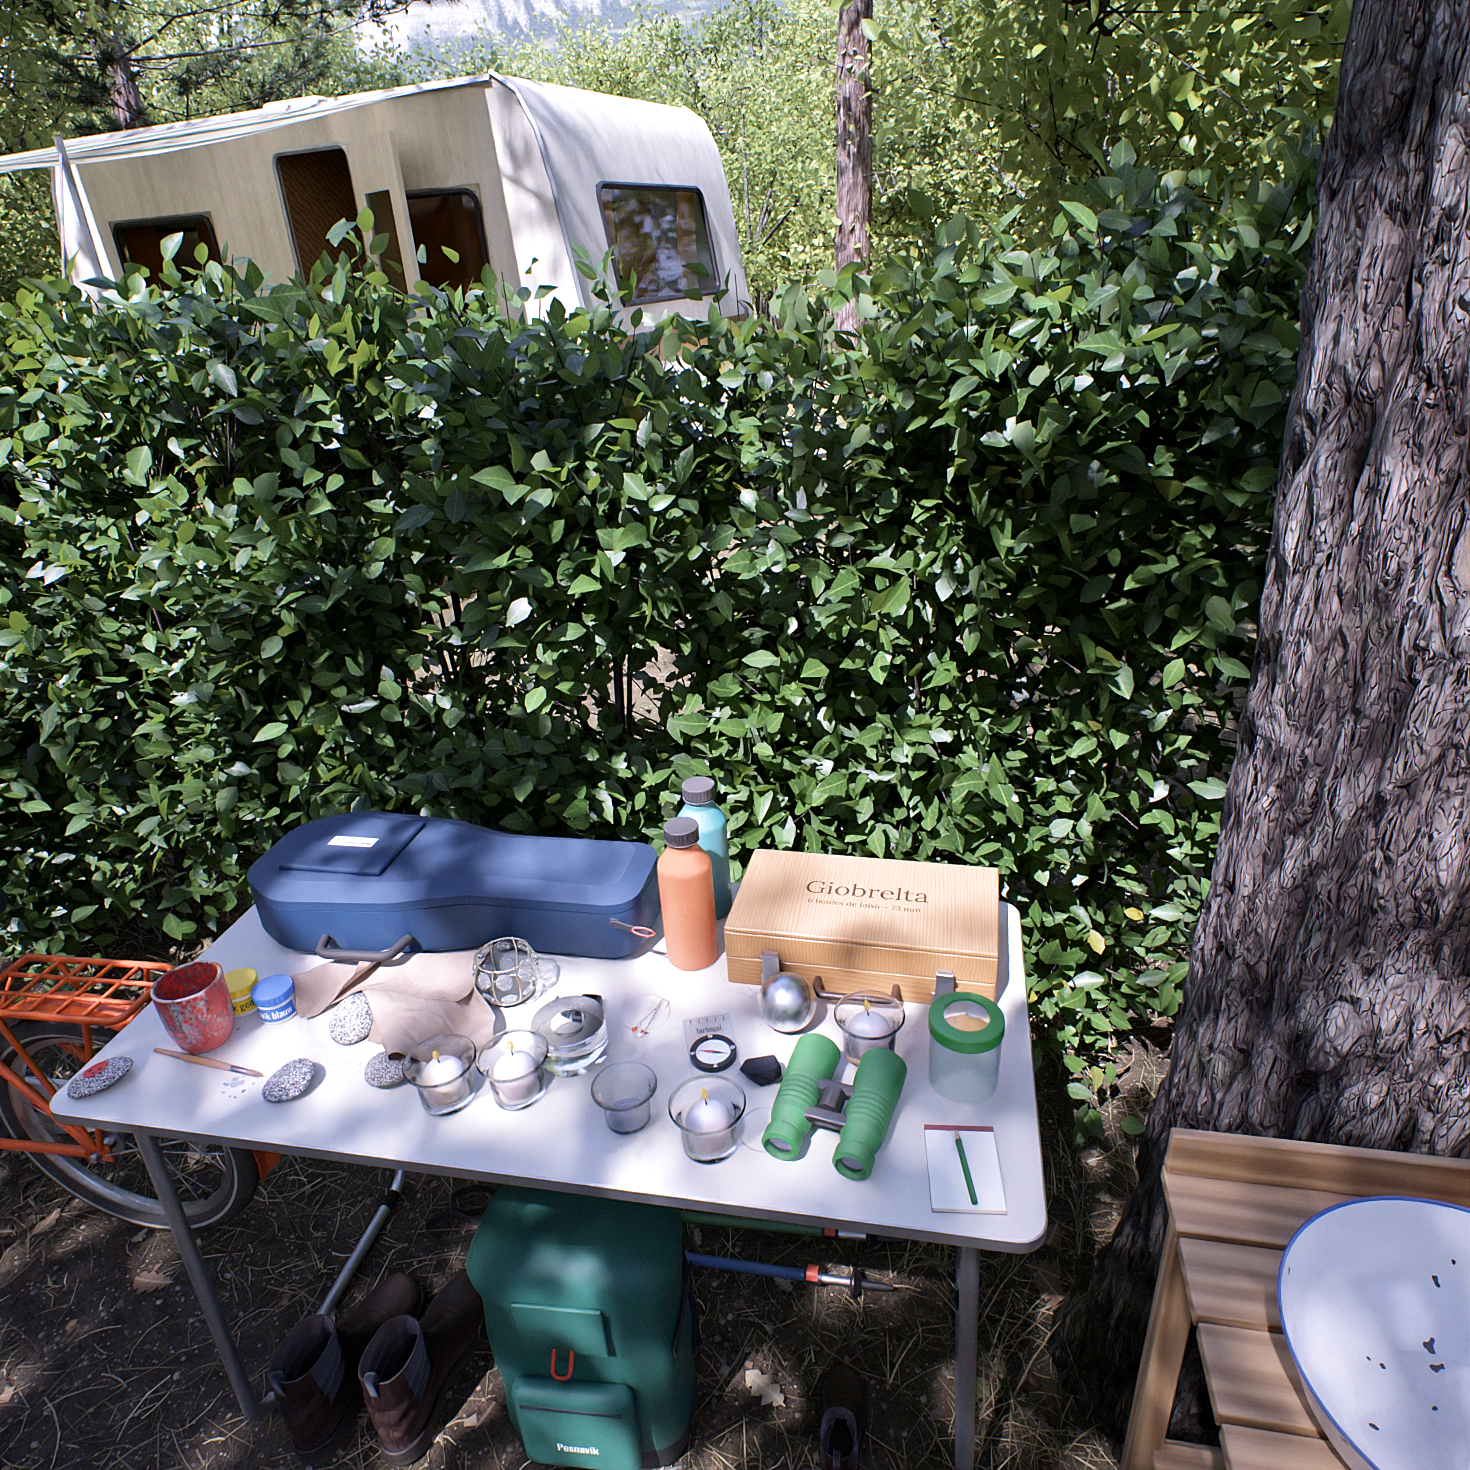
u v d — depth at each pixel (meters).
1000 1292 1.670
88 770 2.095
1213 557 1.516
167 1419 1.557
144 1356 1.650
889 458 1.615
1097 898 1.961
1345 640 0.895
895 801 1.943
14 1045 1.575
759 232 15.024
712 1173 1.050
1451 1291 0.774
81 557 1.958
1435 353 0.763
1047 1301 1.651
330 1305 1.690
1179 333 1.267
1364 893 0.929
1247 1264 0.840
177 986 1.266
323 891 1.373
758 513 1.620
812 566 1.480
